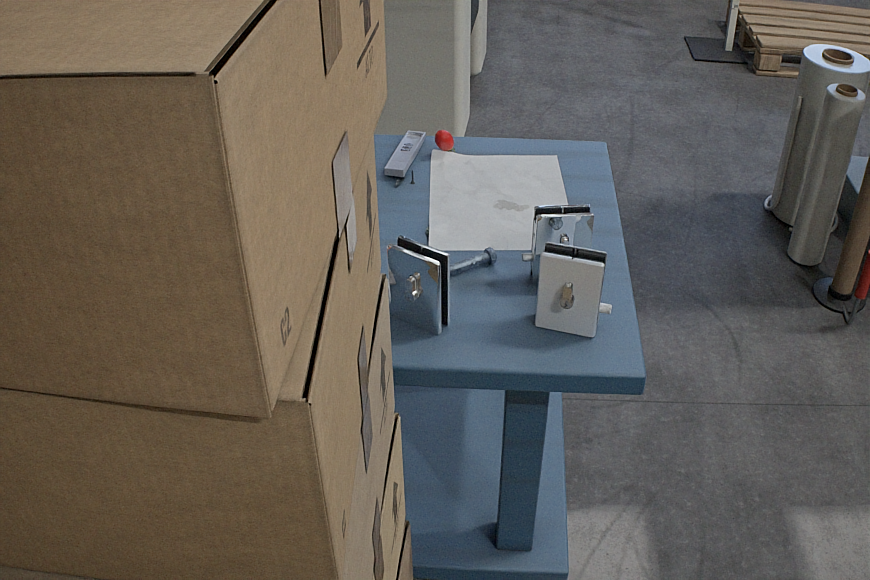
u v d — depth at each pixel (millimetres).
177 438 493
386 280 900
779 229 2409
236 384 444
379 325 844
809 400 1851
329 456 539
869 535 1541
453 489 1463
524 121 2952
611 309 1118
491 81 3225
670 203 2521
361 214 713
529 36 3606
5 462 516
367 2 644
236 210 380
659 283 2207
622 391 1032
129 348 437
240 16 391
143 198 378
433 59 2536
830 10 3603
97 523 550
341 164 587
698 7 3959
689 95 3137
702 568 1508
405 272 1053
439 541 1375
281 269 459
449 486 1469
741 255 2306
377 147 1478
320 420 504
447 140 1417
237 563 569
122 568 582
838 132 2005
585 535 1580
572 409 1849
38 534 564
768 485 1660
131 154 365
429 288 1043
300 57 466
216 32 375
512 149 1469
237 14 393
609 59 3406
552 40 3570
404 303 1085
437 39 2496
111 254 400
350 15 587
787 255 2305
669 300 2150
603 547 1556
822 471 1682
